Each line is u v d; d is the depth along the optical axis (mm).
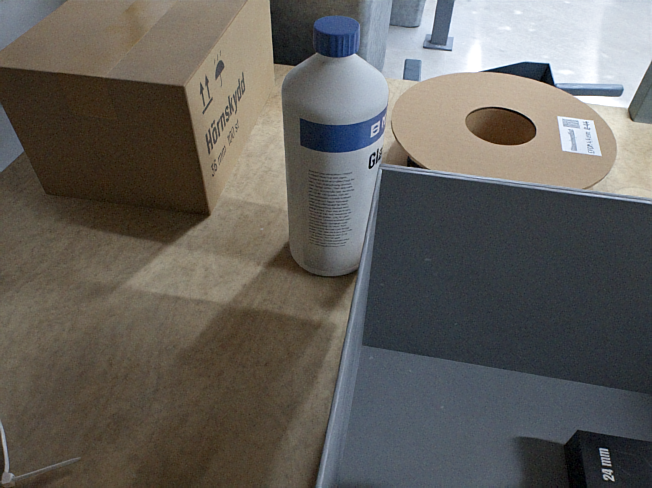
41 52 500
